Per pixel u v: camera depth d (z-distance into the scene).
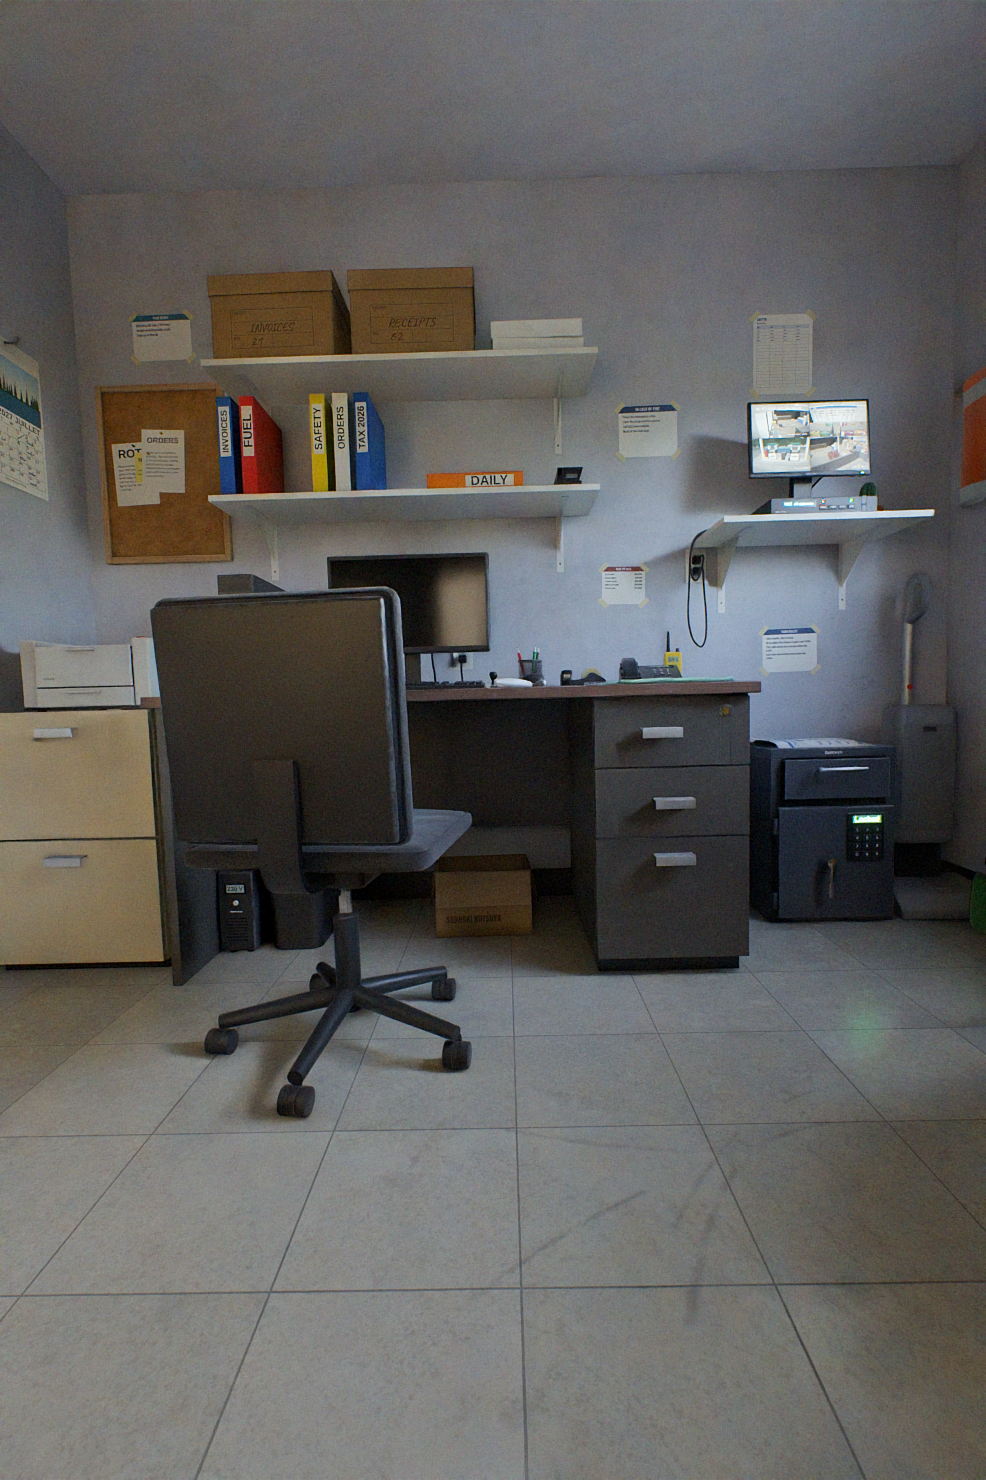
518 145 2.110
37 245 2.123
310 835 1.121
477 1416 0.666
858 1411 0.661
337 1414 0.671
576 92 1.931
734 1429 0.648
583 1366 0.713
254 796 1.124
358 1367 0.718
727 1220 0.906
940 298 2.264
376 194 2.257
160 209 2.268
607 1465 0.620
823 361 2.283
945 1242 0.861
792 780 2.021
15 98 1.904
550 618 2.358
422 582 2.104
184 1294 0.813
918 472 2.308
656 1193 0.958
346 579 2.106
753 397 2.294
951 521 2.311
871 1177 0.979
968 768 2.257
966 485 2.071
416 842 1.208
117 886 1.791
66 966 1.851
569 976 1.716
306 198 2.261
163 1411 0.678
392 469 2.325
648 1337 0.743
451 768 2.281
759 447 2.101
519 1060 1.322
